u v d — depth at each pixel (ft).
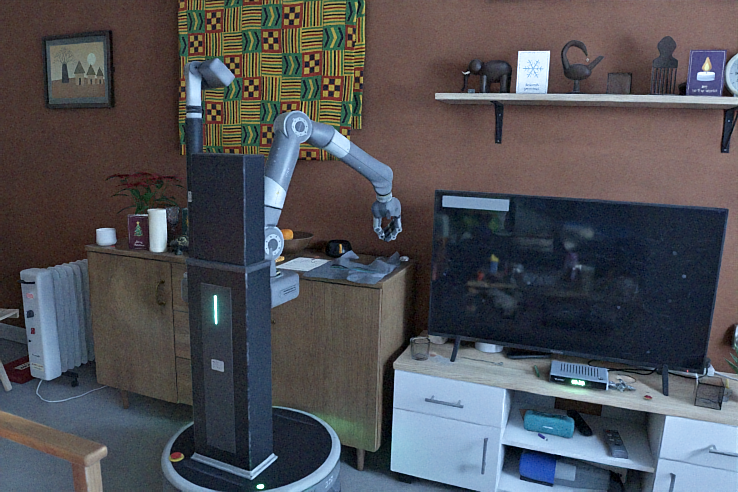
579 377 5.919
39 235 10.300
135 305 7.711
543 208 6.192
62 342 8.986
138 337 7.795
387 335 6.693
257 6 7.550
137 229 7.629
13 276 10.785
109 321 7.955
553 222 6.179
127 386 8.048
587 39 6.402
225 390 5.384
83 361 9.500
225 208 5.092
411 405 6.518
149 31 8.609
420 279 7.667
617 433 6.326
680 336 5.888
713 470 5.411
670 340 5.932
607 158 6.547
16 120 10.033
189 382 7.586
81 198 9.733
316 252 7.875
